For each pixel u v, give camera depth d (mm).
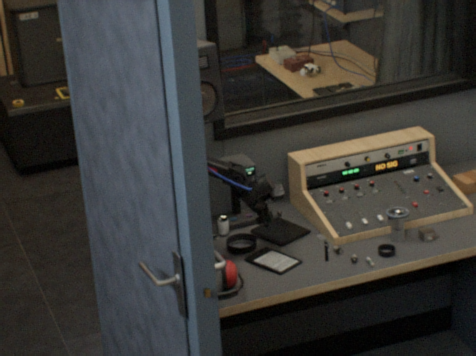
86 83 3529
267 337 4456
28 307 5131
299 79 5376
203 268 3102
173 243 3144
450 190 4090
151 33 2903
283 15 6658
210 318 3172
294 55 5582
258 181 3718
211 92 3740
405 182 4121
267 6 6942
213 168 3693
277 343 4484
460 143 4432
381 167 4158
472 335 4575
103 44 3282
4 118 6496
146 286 3471
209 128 4024
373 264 3718
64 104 6357
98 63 3369
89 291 5226
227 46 6951
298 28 6513
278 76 5478
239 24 6923
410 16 4300
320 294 4390
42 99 6402
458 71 4387
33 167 6489
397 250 3822
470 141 4445
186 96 2890
